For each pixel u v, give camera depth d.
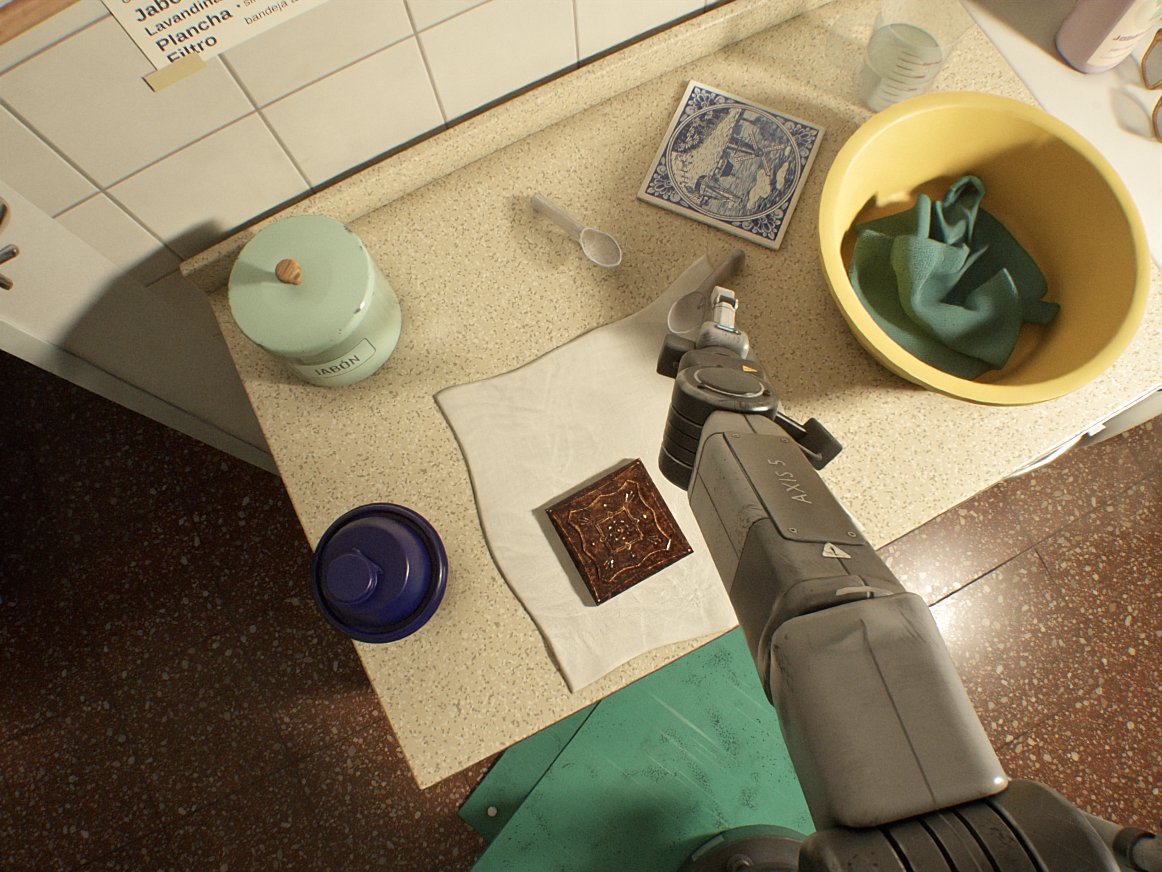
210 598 1.622
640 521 0.729
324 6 0.593
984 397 0.640
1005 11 0.877
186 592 1.626
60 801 1.543
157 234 0.730
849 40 0.840
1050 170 0.718
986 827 0.208
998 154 0.737
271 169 0.730
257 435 1.249
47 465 1.699
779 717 0.277
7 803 1.545
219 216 0.752
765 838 0.758
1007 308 0.729
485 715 0.708
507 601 0.728
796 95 0.827
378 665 0.721
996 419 0.745
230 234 0.785
